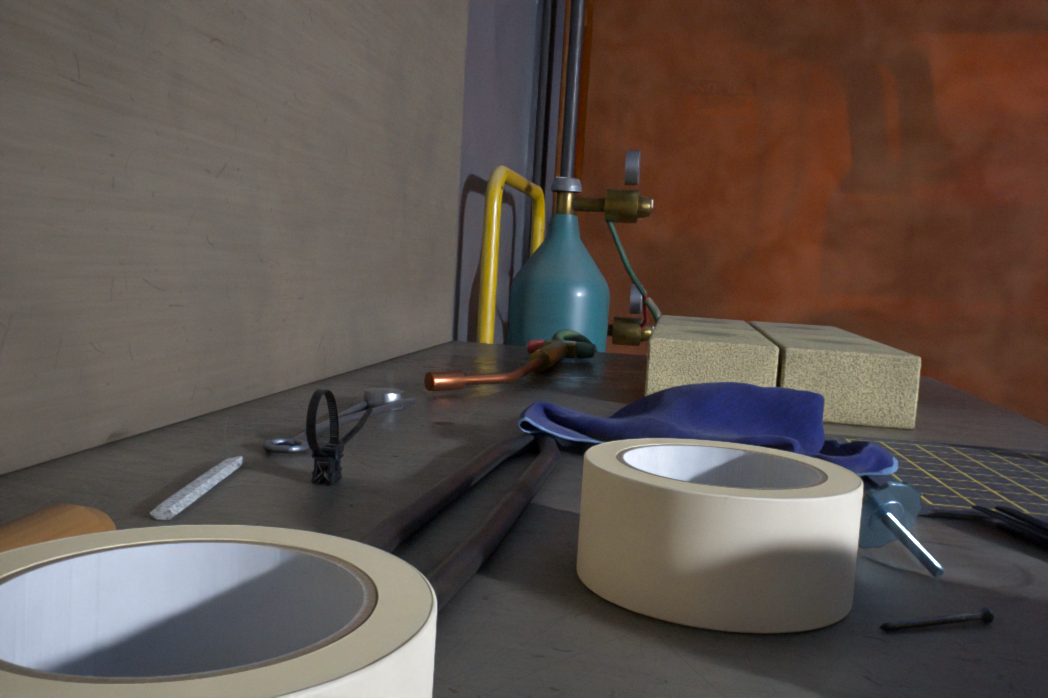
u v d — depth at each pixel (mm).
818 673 303
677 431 610
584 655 304
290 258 812
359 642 183
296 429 652
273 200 770
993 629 353
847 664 311
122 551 231
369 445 613
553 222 1628
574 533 441
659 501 335
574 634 321
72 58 513
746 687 289
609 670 294
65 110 510
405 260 1148
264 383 779
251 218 734
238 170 707
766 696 284
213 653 242
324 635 232
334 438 517
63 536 327
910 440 768
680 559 332
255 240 743
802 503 329
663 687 285
